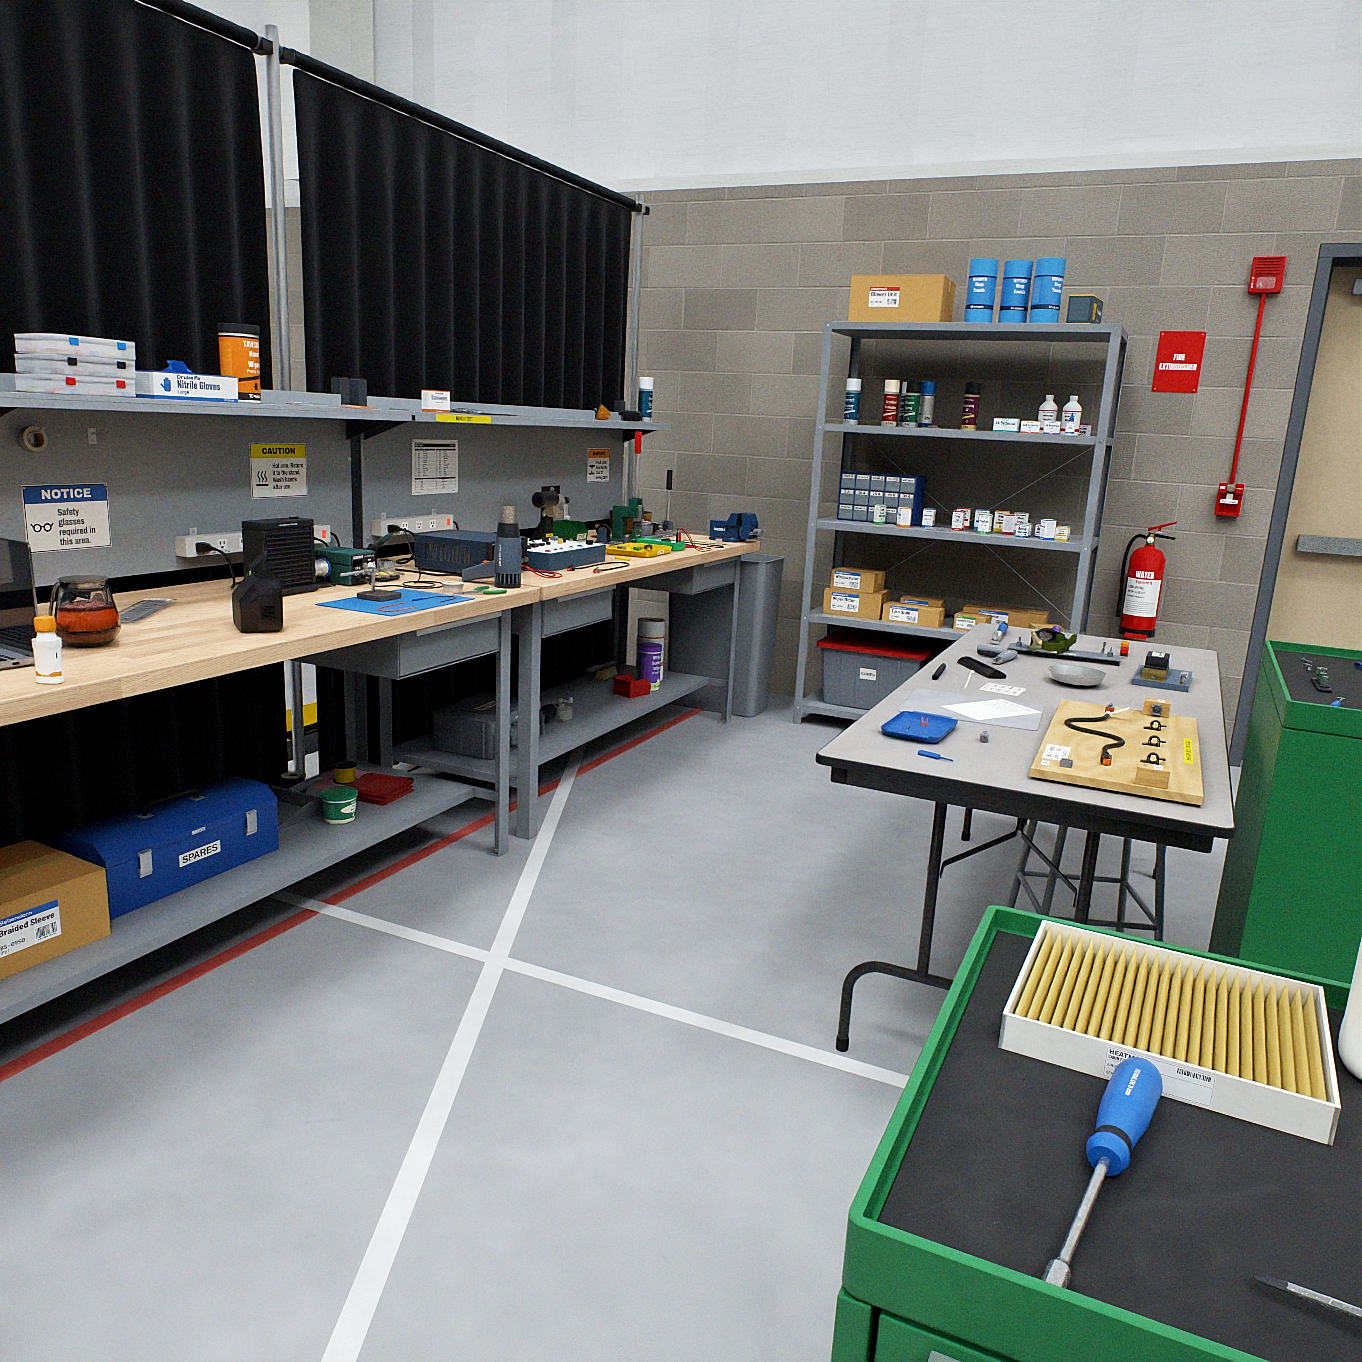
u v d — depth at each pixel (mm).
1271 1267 590
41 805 2852
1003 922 979
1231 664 4691
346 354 3577
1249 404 4470
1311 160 4218
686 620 5175
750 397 5387
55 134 2607
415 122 3732
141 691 2023
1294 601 4676
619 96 5480
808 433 5296
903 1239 571
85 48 2668
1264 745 2110
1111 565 4821
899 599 5264
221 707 3374
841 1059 2390
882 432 4647
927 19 4800
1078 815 1959
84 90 2688
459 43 5804
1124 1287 571
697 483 5601
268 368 3293
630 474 5519
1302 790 1878
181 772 3269
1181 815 1880
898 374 5055
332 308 3529
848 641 5076
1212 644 4708
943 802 2064
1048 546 4448
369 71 6087
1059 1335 542
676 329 5484
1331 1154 688
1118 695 2756
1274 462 4473
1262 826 1927
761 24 5111
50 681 1892
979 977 890
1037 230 4682
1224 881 2504
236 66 3062
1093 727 2340
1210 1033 778
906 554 5206
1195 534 4652
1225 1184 655
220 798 2721
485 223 4187
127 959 2309
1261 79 4358
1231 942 2136
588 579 3501
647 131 5488
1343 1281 582
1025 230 4703
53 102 2591
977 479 4995
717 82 5281
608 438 4914
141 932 2386
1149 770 1947
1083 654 3179
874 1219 613
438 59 5877
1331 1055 750
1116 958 913
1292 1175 666
